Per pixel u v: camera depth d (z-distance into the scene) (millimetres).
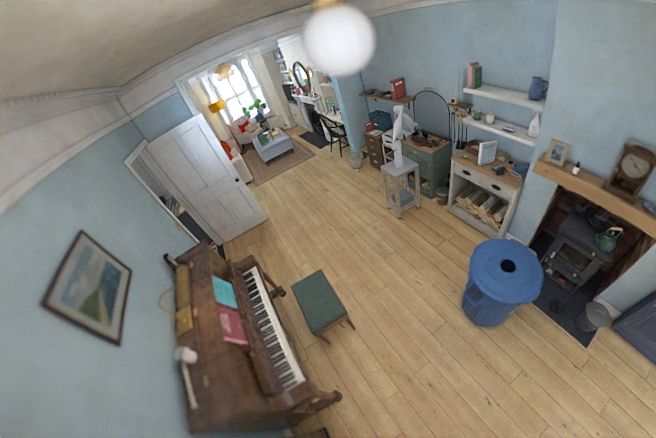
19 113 599
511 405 1304
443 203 2997
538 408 1199
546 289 1821
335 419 1641
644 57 558
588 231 1392
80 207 977
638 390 875
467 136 2455
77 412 429
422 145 2762
